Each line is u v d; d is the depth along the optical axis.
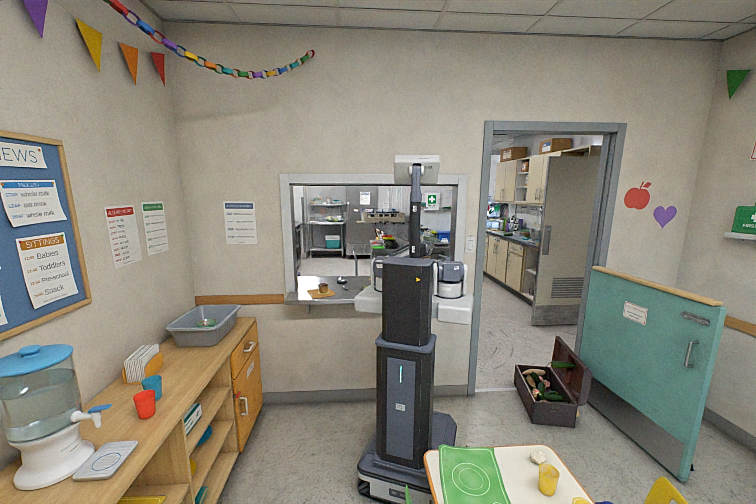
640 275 2.597
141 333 1.779
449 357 2.626
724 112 2.274
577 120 2.317
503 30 2.130
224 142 2.183
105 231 1.532
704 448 2.157
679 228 2.539
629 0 1.795
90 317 1.439
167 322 2.025
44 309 1.215
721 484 1.893
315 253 8.633
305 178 2.253
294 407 2.552
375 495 1.748
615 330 2.329
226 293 2.392
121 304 1.630
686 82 2.316
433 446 1.810
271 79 2.126
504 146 7.676
